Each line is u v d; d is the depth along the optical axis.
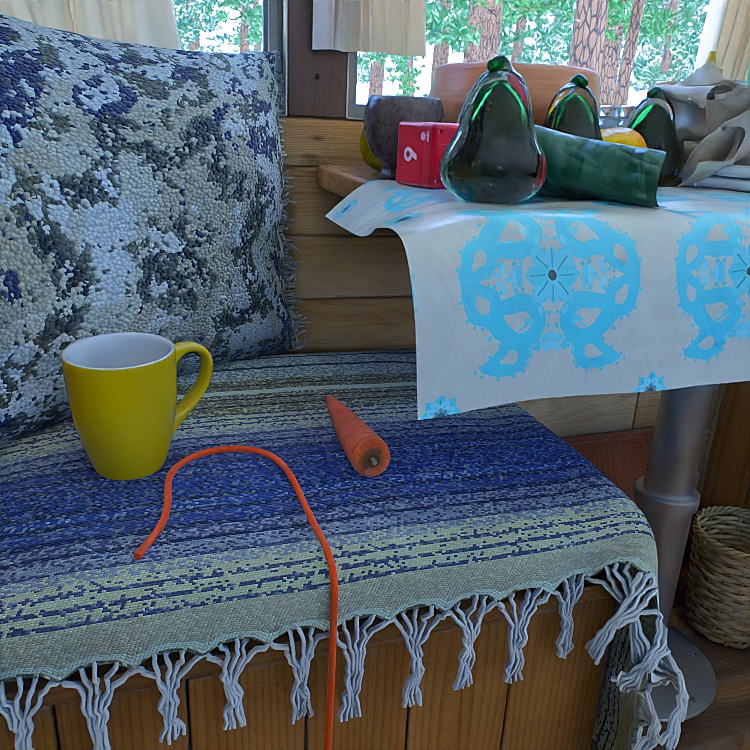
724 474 1.345
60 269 0.644
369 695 0.615
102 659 0.490
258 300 0.905
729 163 0.843
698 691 1.089
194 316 0.790
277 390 0.806
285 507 0.585
